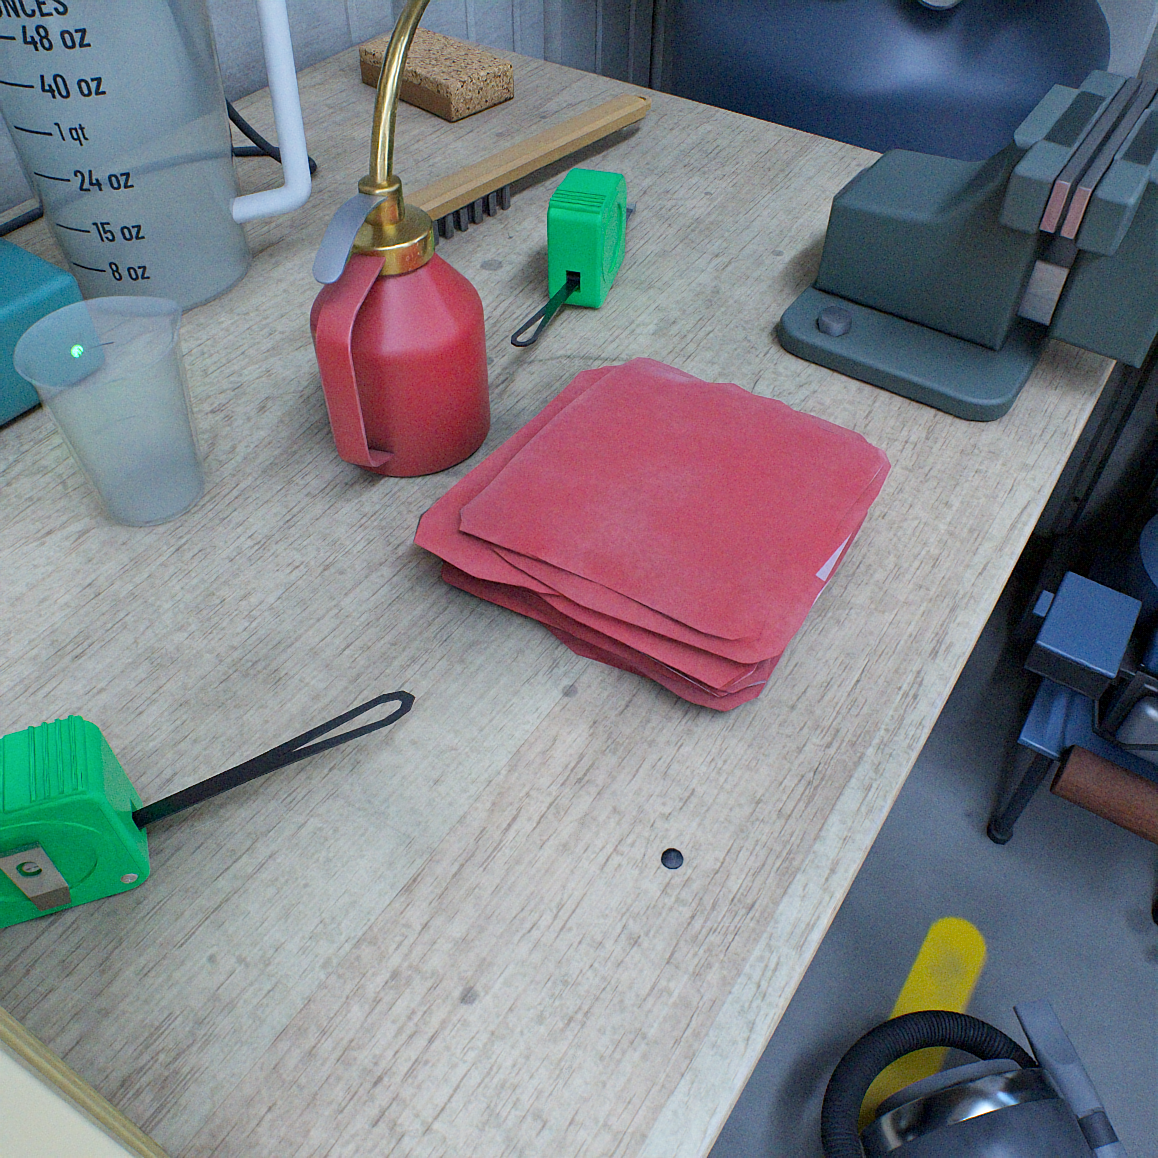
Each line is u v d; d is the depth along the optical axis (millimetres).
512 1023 317
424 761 381
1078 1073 978
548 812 367
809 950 334
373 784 374
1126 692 1139
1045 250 516
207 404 523
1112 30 1137
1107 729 1187
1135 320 485
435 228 622
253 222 650
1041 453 504
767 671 389
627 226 649
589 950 333
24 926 335
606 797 371
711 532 413
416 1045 312
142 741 385
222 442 503
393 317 432
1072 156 455
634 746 386
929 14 819
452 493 437
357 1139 293
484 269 613
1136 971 1228
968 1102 890
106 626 423
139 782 373
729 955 332
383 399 450
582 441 452
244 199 571
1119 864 1326
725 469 439
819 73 843
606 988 324
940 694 404
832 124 861
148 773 376
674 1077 306
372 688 403
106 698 398
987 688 1519
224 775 345
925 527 467
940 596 439
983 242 502
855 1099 978
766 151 725
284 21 500
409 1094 302
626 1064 309
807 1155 1091
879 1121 930
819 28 840
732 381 540
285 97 524
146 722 391
